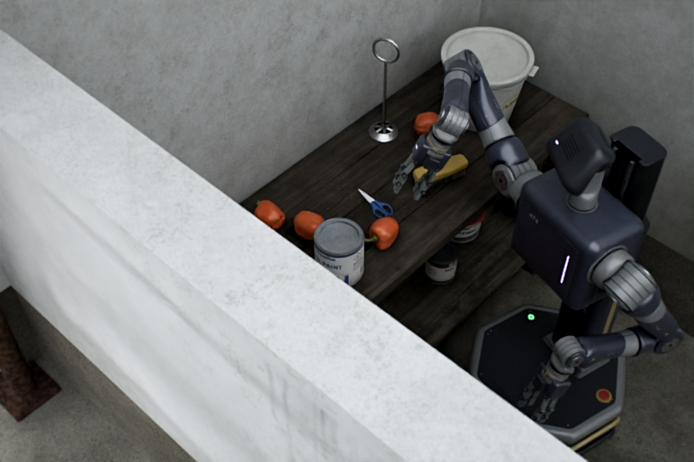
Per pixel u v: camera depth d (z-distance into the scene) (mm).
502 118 2565
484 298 3298
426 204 2736
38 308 2149
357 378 1235
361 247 2457
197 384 1602
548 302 3495
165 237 1397
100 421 2314
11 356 2215
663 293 3368
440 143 2376
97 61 2050
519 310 3151
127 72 2134
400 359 1255
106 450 2262
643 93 2919
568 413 2889
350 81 2842
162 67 2210
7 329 2166
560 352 2416
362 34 2756
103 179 1476
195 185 1468
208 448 1793
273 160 2759
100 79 2085
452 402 1211
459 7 3094
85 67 2034
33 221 1748
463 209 2723
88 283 1724
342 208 2724
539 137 2927
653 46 2793
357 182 2794
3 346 2178
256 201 2741
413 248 2624
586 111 3129
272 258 1370
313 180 2799
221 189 2643
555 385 2454
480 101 2564
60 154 1514
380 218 2605
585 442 2918
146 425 2054
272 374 1316
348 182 2794
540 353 3035
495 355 3030
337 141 2912
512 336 3079
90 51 2020
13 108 1587
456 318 3236
